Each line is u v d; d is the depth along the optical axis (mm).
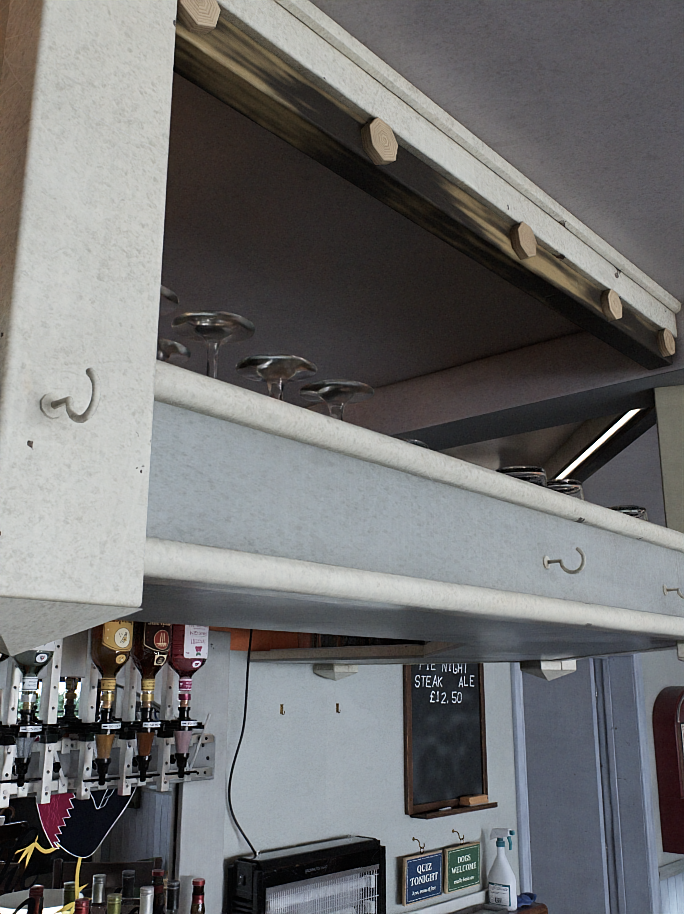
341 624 981
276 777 2591
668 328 1273
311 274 1217
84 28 528
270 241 1127
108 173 524
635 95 846
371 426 1665
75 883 2064
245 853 2461
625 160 951
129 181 535
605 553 1016
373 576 674
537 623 909
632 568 1065
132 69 551
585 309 1104
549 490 910
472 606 770
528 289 1049
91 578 470
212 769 2329
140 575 494
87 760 2022
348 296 1286
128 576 488
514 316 1352
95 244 508
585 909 4361
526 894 3233
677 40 774
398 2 732
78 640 2148
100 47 535
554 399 1422
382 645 2251
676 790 4411
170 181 994
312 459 668
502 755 3486
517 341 1450
